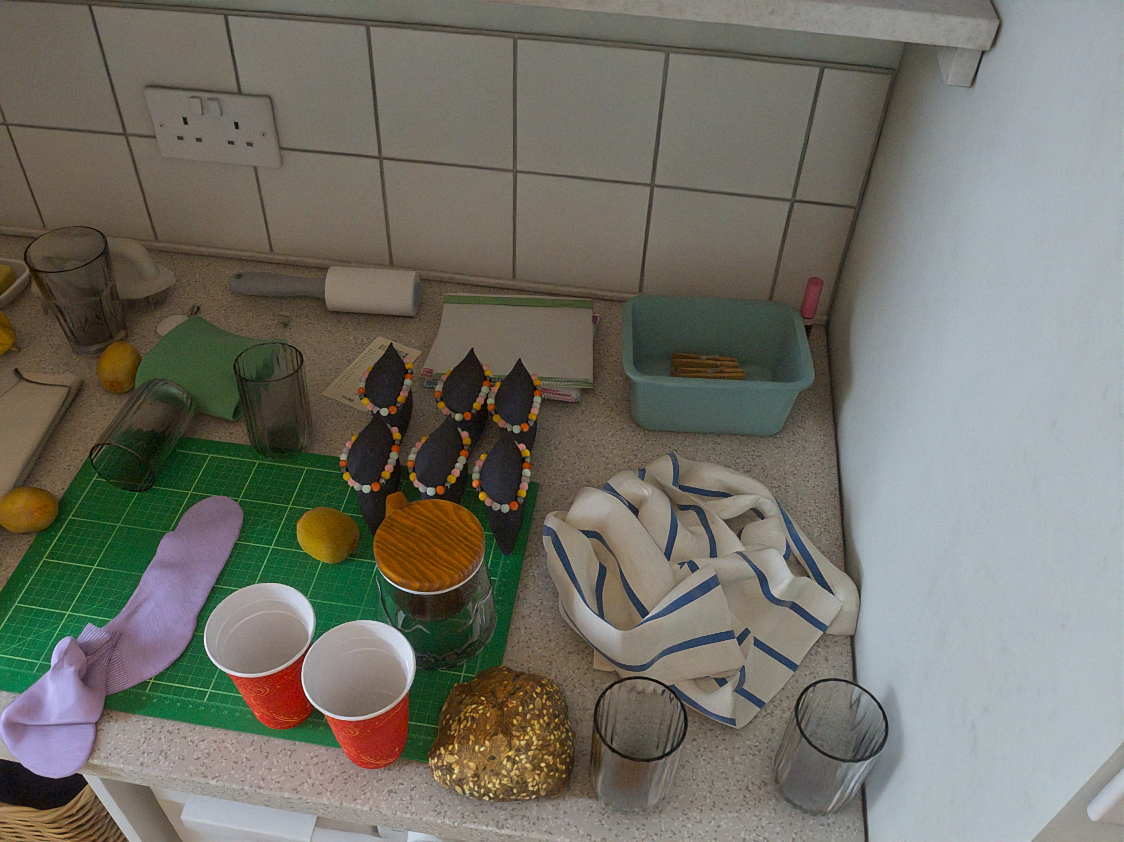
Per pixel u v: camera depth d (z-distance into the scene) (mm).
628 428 1024
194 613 841
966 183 690
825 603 842
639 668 787
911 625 693
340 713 751
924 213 792
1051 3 562
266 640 769
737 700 801
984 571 567
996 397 583
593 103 1009
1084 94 503
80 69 1065
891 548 771
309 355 1091
